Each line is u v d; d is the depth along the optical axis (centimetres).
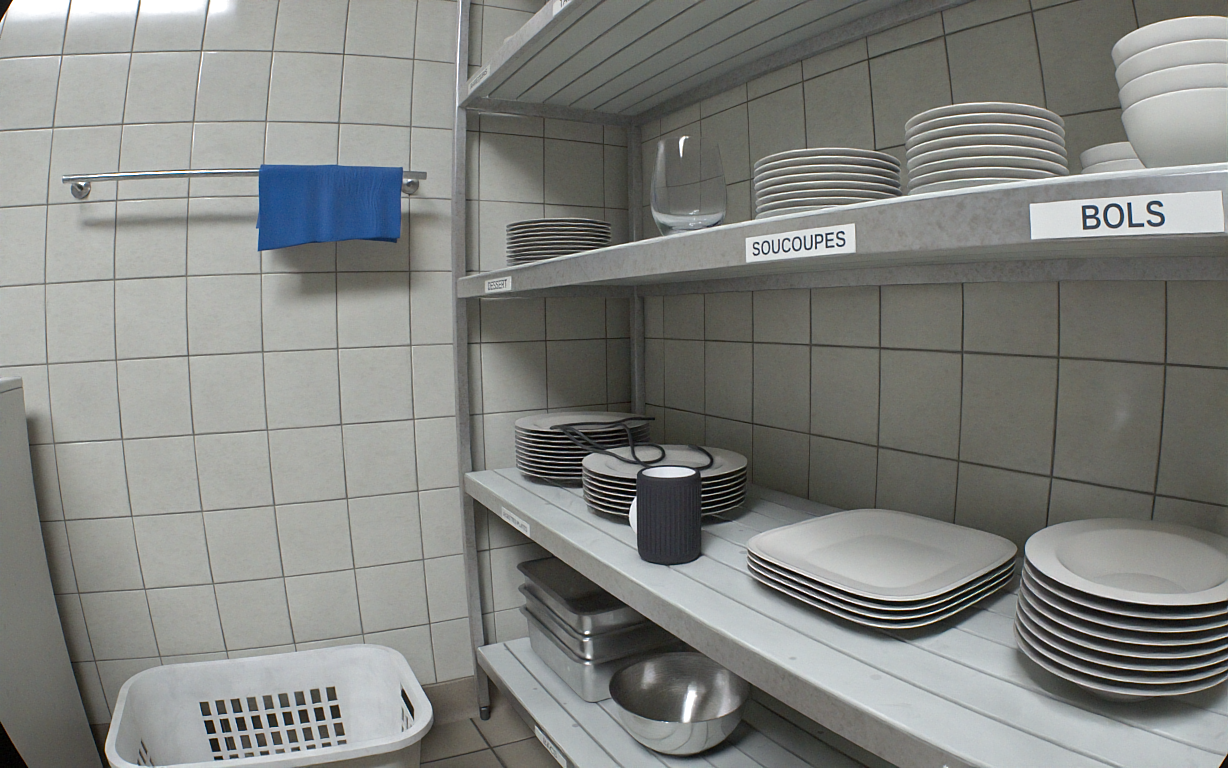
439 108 139.3
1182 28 31.6
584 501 119.7
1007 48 77.9
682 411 151.2
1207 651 35.9
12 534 82.1
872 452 105.5
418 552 143.3
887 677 55.4
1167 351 63.5
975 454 88.8
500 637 154.0
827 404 113.7
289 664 120.5
